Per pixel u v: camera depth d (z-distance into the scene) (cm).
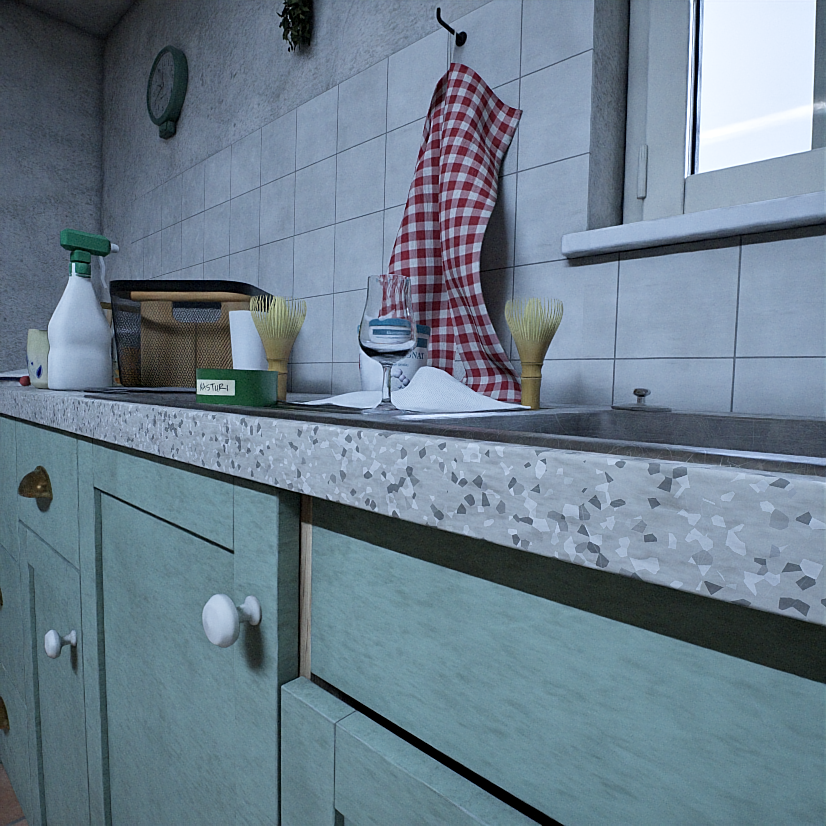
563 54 76.8
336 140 111.5
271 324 64.9
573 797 22.3
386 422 27.6
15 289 192.6
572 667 22.2
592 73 74.2
